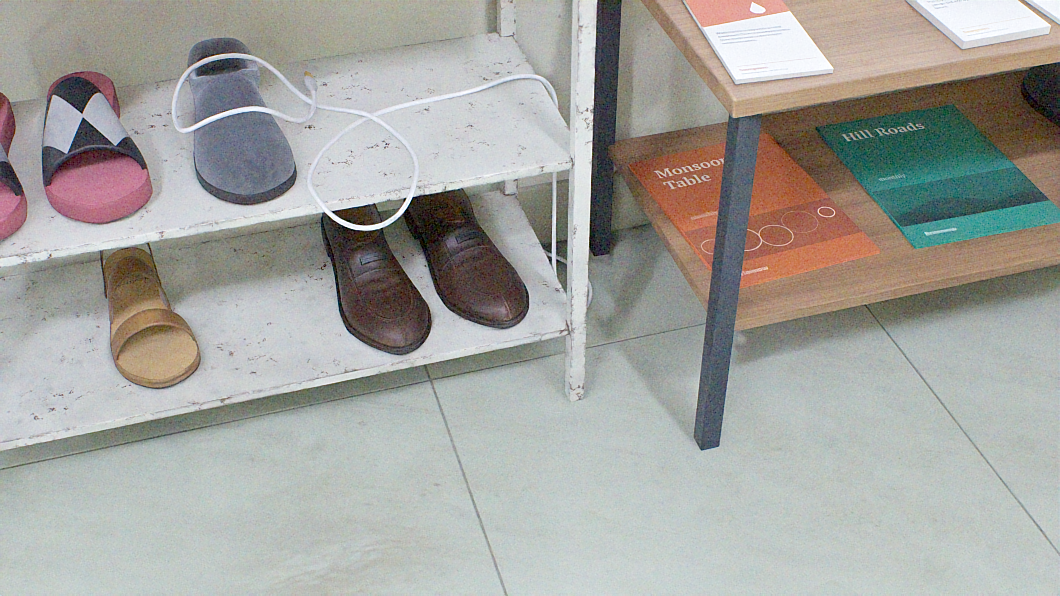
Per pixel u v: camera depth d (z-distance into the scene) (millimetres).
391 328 1522
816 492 1532
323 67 1573
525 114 1491
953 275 1543
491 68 1570
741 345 1728
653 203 1655
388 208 1790
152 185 1385
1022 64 1326
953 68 1303
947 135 1763
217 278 1648
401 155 1428
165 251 1690
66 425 1451
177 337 1543
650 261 1865
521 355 1715
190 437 1603
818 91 1271
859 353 1715
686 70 1792
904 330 1750
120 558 1462
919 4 1373
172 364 1502
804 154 1739
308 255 1683
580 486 1539
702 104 1836
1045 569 1446
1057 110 1779
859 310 1782
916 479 1547
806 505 1517
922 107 1827
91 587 1432
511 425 1616
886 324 1760
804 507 1514
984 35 1319
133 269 1535
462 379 1680
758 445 1589
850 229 1604
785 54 1301
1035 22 1339
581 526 1493
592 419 1624
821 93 1274
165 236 1329
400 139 1446
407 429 1612
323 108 1497
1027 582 1433
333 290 1629
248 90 1396
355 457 1577
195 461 1573
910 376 1682
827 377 1681
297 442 1596
